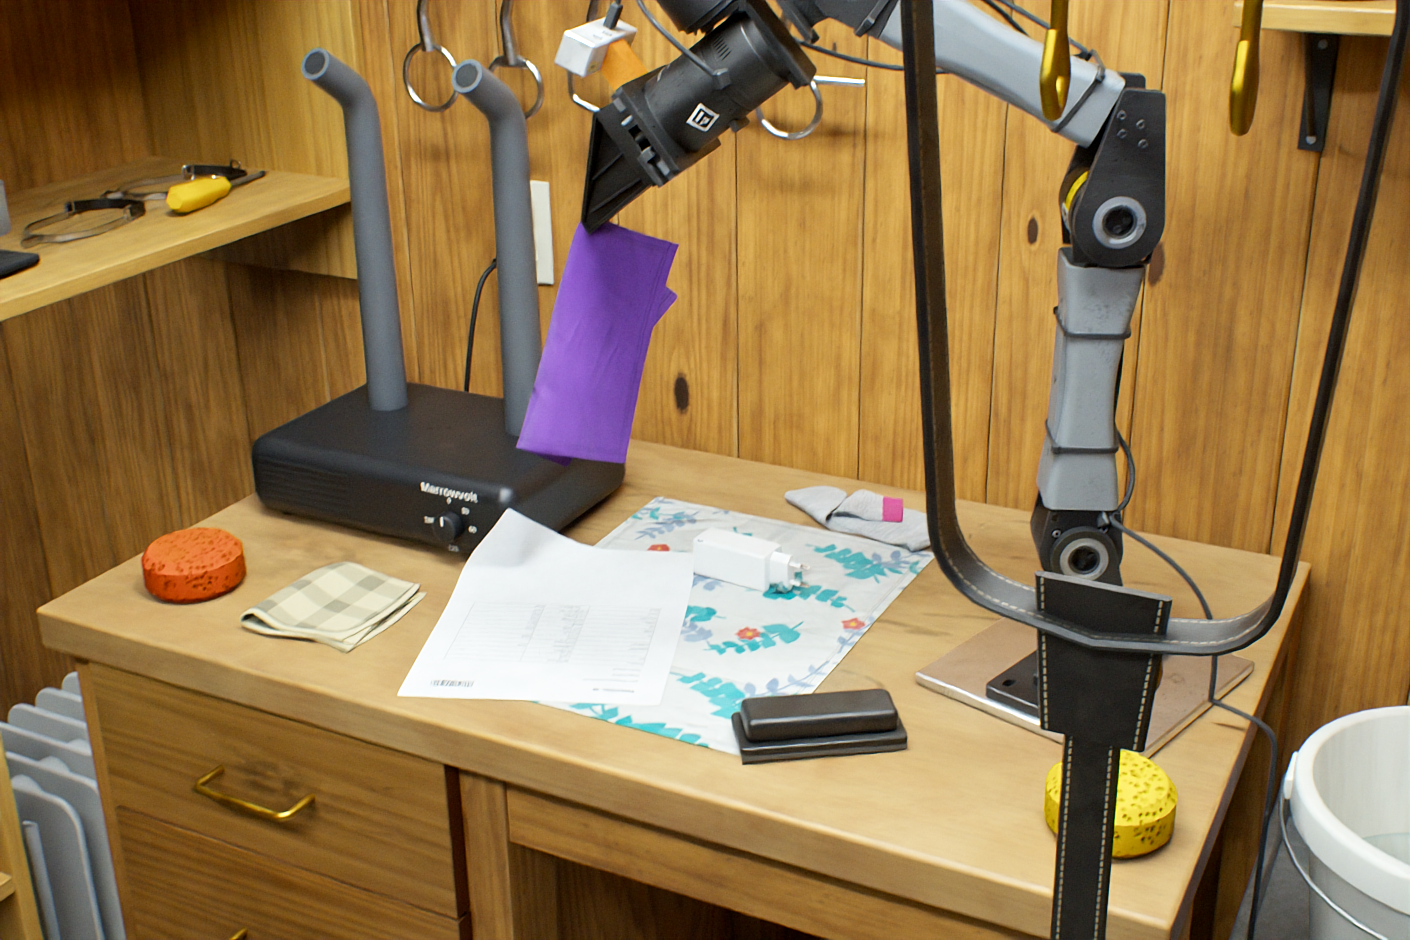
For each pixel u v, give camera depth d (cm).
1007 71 114.3
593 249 126.2
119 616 147.1
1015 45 113.7
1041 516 130.8
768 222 169.8
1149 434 159.4
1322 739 135.4
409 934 142.9
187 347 213.7
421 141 185.7
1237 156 146.7
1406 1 46.4
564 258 182.6
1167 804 113.0
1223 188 148.2
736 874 126.7
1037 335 161.0
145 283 213.4
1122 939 108.7
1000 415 165.7
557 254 182.8
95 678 150.1
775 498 169.9
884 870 115.6
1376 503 151.9
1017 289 160.2
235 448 216.3
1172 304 154.0
